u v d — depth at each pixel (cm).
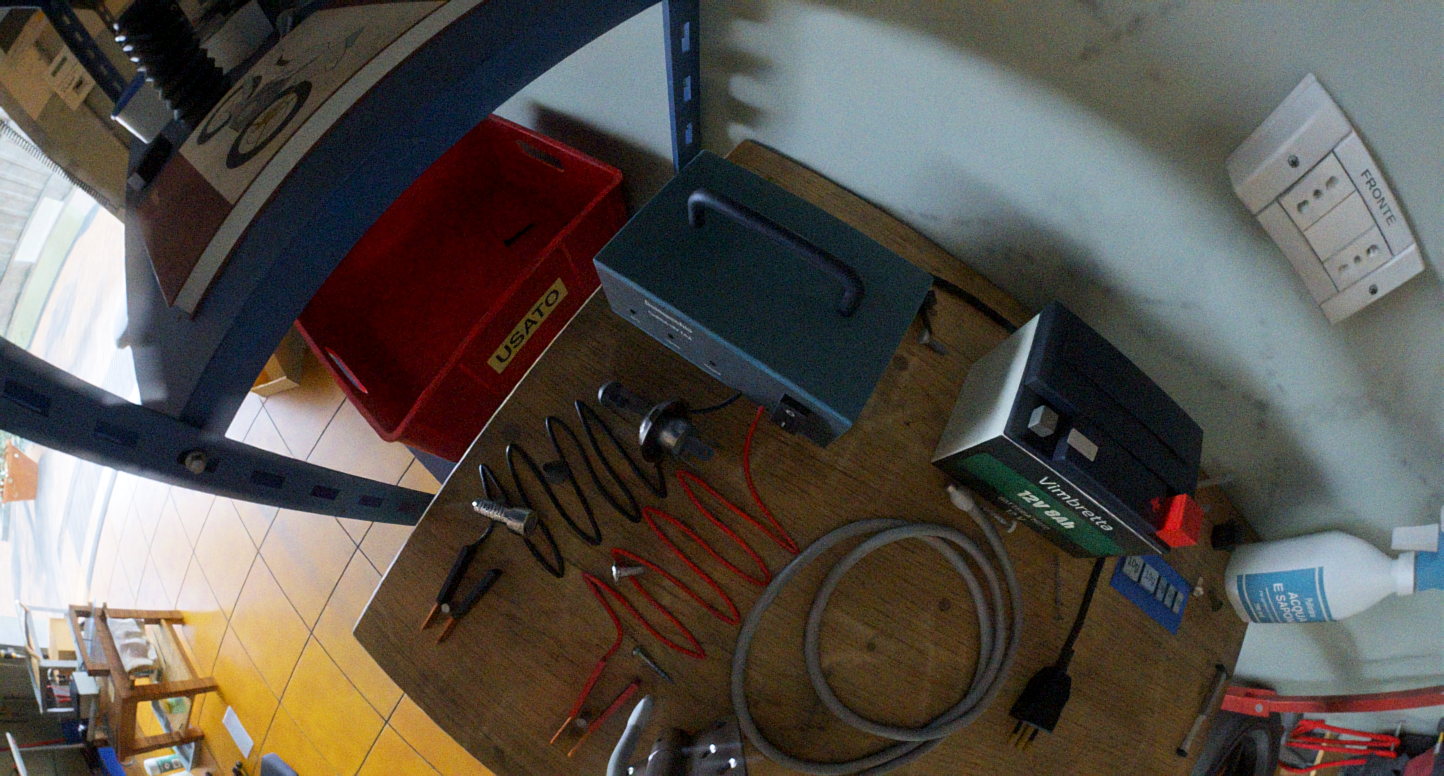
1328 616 13.3
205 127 15.2
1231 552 27.1
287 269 14.4
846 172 34.7
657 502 28.0
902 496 28.5
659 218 26.0
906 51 22.5
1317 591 14.6
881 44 23.0
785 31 25.9
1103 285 26.5
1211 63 10.3
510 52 18.2
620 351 30.8
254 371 14.8
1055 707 22.1
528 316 46.3
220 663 74.0
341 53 15.9
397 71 17.3
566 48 21.1
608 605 25.7
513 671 24.2
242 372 14.1
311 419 101.9
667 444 25.7
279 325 15.3
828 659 25.3
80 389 5.3
